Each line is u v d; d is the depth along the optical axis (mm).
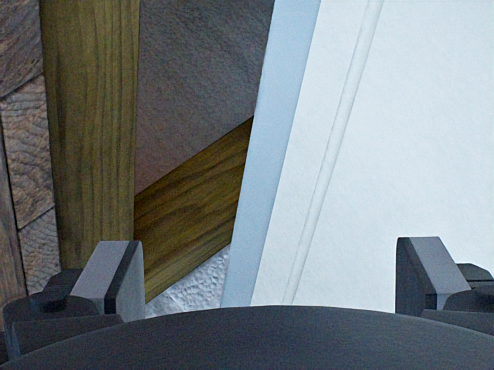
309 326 62
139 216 877
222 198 890
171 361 58
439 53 344
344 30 378
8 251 641
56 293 155
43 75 541
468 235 386
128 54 615
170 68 1018
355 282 473
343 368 56
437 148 373
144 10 1047
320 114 421
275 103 440
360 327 62
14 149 567
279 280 533
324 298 505
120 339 63
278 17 404
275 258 523
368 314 65
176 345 60
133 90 648
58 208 689
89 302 156
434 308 161
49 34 550
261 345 59
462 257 397
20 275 674
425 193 394
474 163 361
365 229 441
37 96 547
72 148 648
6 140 556
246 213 518
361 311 65
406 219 413
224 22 1050
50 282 185
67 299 155
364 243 448
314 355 57
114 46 599
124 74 628
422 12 340
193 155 977
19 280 678
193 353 58
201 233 874
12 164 576
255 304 573
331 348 58
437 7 333
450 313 132
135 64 628
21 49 509
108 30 584
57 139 628
